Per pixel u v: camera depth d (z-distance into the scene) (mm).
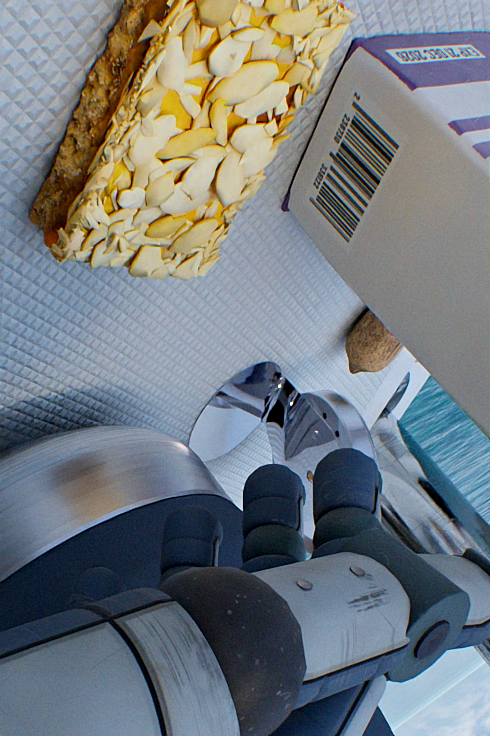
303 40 191
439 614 114
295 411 365
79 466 248
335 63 227
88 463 249
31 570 231
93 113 183
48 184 199
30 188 199
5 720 75
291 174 255
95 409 298
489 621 131
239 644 90
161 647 86
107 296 250
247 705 91
